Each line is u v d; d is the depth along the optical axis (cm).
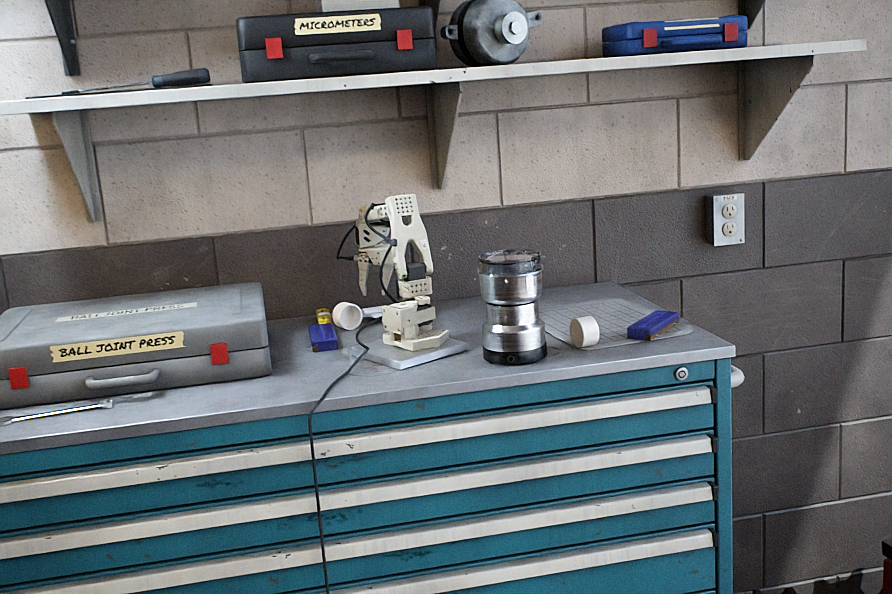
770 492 235.8
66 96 160.1
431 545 156.9
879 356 234.4
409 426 152.2
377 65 171.7
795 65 192.8
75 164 176.4
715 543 164.6
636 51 183.7
